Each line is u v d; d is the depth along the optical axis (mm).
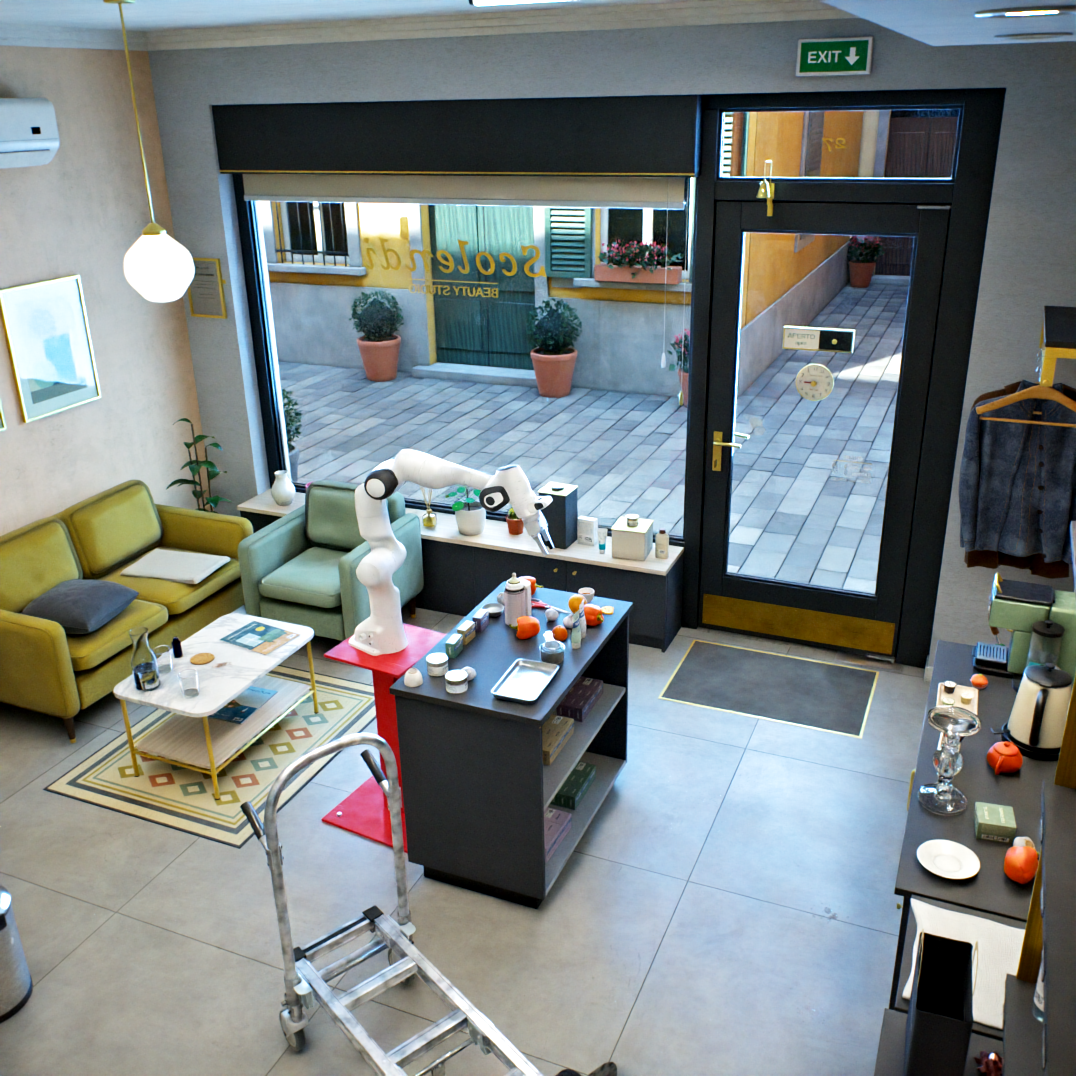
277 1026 3237
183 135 5616
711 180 4749
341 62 5117
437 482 3614
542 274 5261
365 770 4470
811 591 5274
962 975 2019
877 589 5144
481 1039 2867
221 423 6214
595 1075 2527
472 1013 2922
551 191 5035
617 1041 3163
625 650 4143
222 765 4297
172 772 4473
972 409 4216
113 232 5470
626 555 5299
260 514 6107
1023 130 4108
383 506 3739
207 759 4305
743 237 4808
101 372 5520
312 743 4657
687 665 5235
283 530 5485
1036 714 2823
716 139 4680
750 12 4297
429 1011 3280
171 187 5763
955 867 2505
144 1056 3143
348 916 3669
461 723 3475
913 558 4997
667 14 4422
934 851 2553
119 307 5574
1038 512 4239
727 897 3723
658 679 5123
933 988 2051
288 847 4016
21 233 4961
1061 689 2856
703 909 3670
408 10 4469
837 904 3681
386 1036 3195
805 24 4274
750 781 4349
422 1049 2838
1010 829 2574
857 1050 3119
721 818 4130
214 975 3431
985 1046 2042
